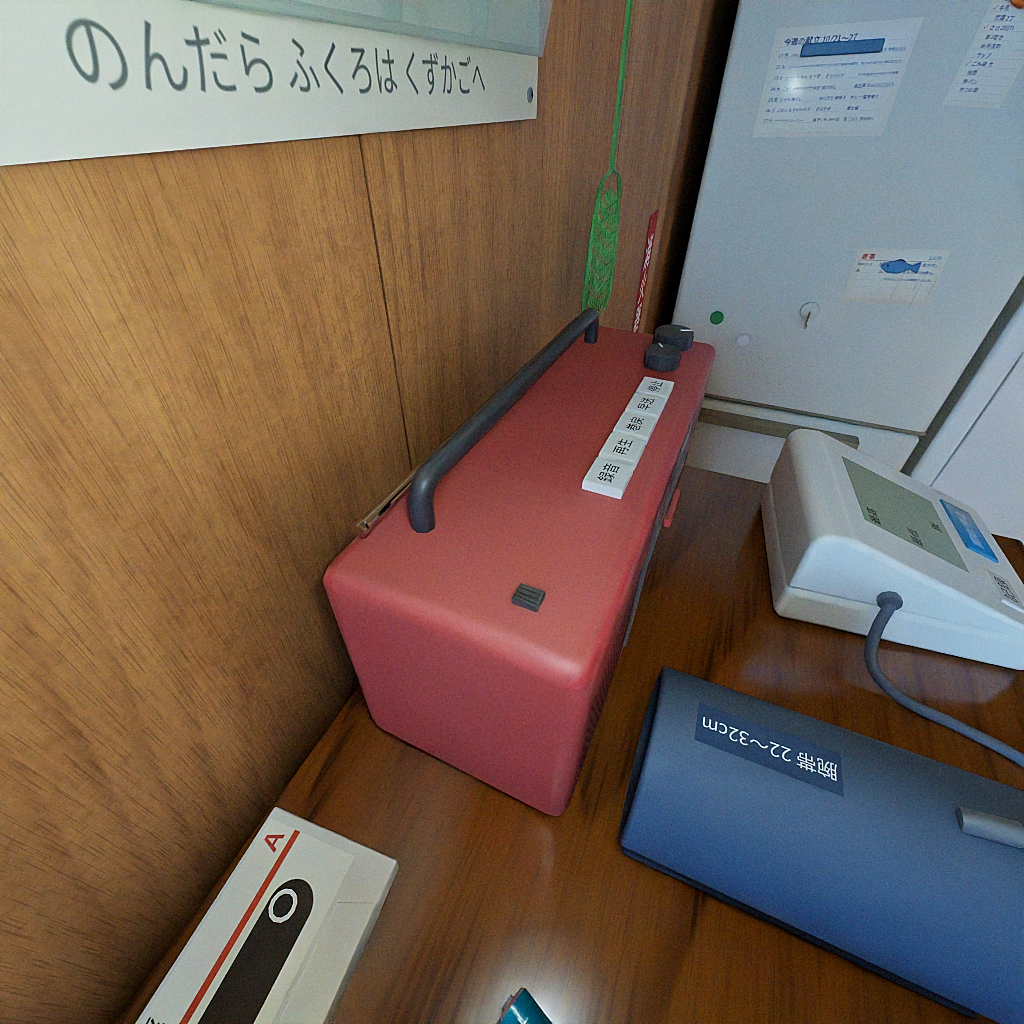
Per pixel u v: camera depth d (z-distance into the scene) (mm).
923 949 157
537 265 409
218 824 224
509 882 213
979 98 791
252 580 205
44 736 145
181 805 201
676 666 293
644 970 191
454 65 233
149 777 183
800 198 952
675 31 646
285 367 193
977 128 811
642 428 253
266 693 232
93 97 114
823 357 1096
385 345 248
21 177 110
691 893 210
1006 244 877
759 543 374
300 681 254
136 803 181
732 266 1063
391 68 197
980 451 1146
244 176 158
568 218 449
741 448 1297
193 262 150
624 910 205
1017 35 741
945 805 168
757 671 291
